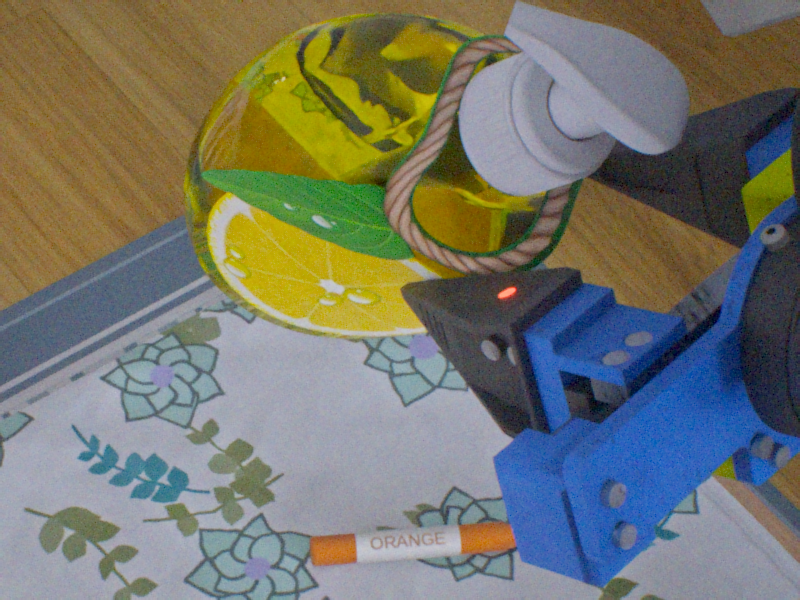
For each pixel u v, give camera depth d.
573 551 0.479
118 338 1.829
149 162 1.949
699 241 1.896
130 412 0.860
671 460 0.483
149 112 1.986
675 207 0.568
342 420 0.859
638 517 0.479
